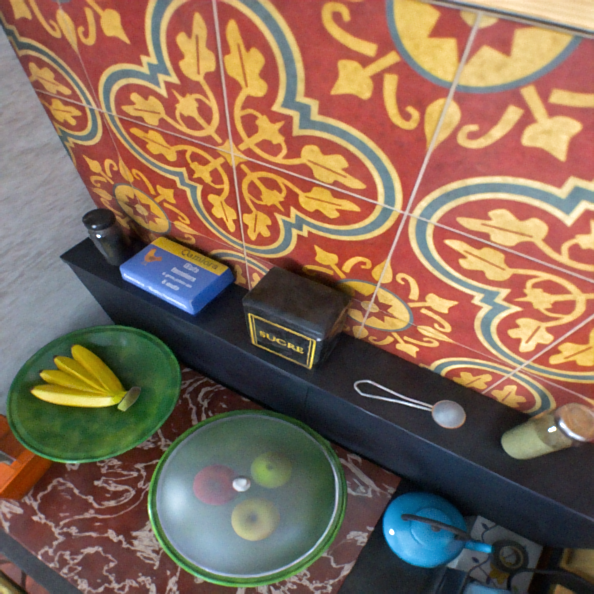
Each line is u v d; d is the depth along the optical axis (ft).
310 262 1.797
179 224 2.119
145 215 2.235
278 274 1.798
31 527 2.308
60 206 2.265
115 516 2.372
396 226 1.365
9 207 2.010
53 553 2.229
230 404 2.846
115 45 1.319
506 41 0.787
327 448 2.392
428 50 0.876
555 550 2.270
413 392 1.957
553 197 1.007
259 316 1.746
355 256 1.605
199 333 2.262
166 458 2.325
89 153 1.996
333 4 0.893
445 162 1.083
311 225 1.587
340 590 2.223
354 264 1.650
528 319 1.400
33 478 2.418
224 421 2.242
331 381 1.981
